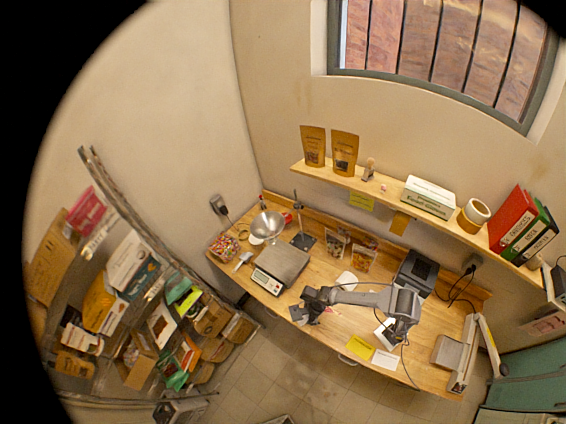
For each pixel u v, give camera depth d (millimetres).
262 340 1518
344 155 638
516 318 820
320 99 588
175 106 440
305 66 479
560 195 294
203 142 694
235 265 989
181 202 746
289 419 1067
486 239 544
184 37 211
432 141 517
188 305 727
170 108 425
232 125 789
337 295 577
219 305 976
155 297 747
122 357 445
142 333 587
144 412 548
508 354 1108
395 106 487
